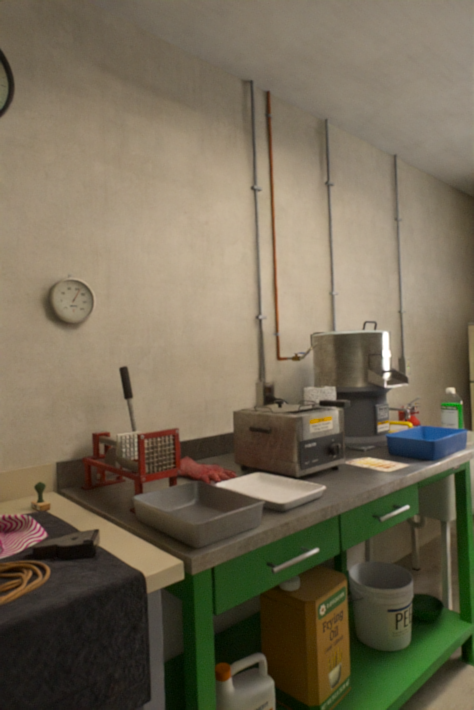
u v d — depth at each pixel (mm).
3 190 1427
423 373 3179
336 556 2410
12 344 1431
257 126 2175
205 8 1683
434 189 3375
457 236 3614
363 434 1971
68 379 1543
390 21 1783
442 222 3446
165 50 1842
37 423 1473
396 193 2970
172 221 1840
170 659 1745
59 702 745
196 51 1914
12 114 1451
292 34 1835
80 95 1601
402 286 3026
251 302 2115
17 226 1451
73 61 1588
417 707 1680
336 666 1495
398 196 2973
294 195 2337
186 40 1847
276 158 2256
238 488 1423
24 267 1461
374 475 1528
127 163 1714
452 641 1790
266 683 1280
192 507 1255
